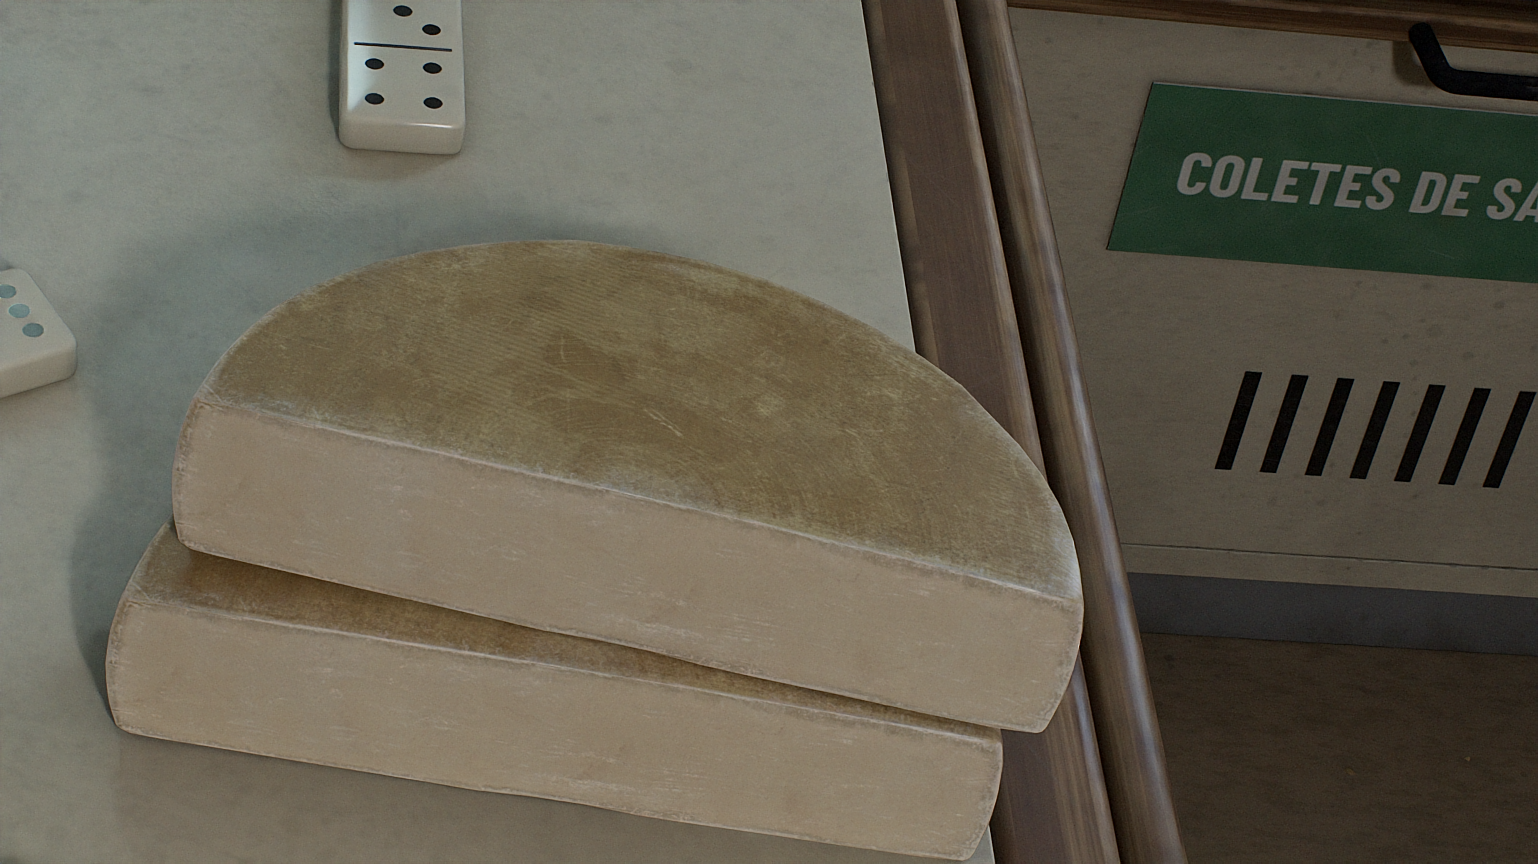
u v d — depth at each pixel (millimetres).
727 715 518
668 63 685
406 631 514
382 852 519
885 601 508
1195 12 1385
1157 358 1535
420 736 524
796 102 682
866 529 507
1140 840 554
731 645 516
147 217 624
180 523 514
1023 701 516
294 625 512
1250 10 1386
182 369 594
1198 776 1615
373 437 501
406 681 517
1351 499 1602
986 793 526
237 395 503
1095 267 1497
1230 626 1682
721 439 517
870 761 523
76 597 549
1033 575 508
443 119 646
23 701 531
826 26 704
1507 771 1649
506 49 680
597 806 532
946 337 634
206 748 529
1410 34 1397
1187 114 1441
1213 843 1583
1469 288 1520
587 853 525
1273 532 1613
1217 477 1587
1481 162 1469
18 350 579
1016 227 673
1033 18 1405
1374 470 1591
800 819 531
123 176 632
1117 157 1457
